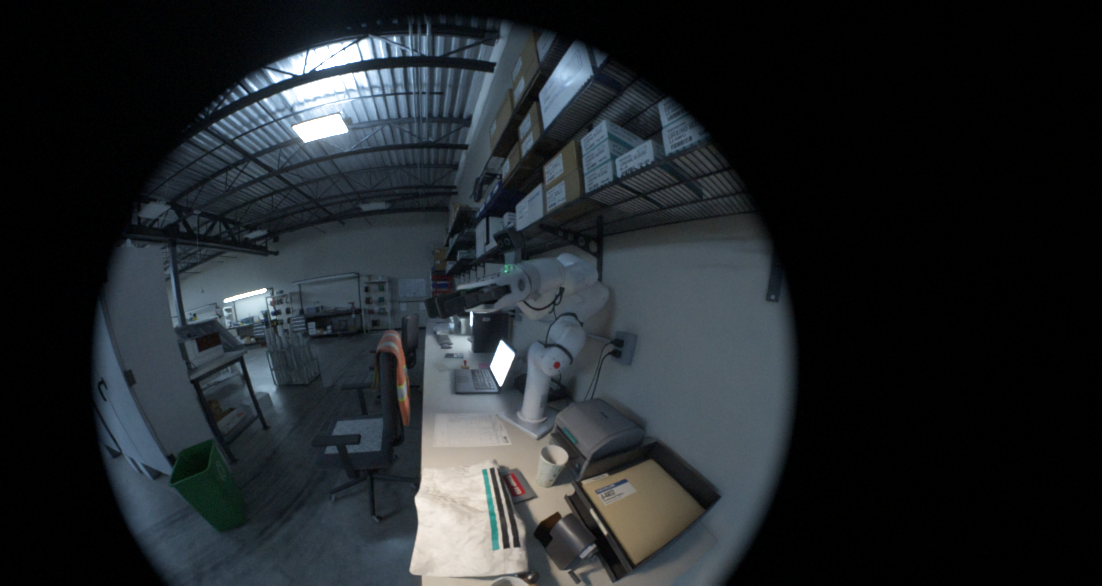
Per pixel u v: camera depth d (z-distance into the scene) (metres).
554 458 0.523
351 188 3.890
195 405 0.905
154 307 0.566
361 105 1.446
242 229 4.147
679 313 0.376
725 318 0.241
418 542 0.376
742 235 0.151
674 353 0.407
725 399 0.249
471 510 0.409
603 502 0.353
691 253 0.296
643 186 0.234
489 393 1.054
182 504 0.717
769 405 0.141
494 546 0.313
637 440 0.460
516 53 0.538
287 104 1.033
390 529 1.006
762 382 0.159
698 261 0.282
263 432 1.742
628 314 0.578
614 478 0.409
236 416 1.527
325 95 1.140
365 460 0.956
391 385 0.862
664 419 0.439
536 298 0.348
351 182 3.565
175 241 1.884
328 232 5.643
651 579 0.194
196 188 1.601
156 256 0.508
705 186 0.142
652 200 0.275
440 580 0.295
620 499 0.347
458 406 0.952
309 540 0.850
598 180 0.302
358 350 4.776
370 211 5.400
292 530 0.880
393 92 1.316
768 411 0.142
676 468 0.350
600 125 0.222
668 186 0.193
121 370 0.381
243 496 0.996
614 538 0.272
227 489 0.801
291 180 2.811
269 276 5.859
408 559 0.837
